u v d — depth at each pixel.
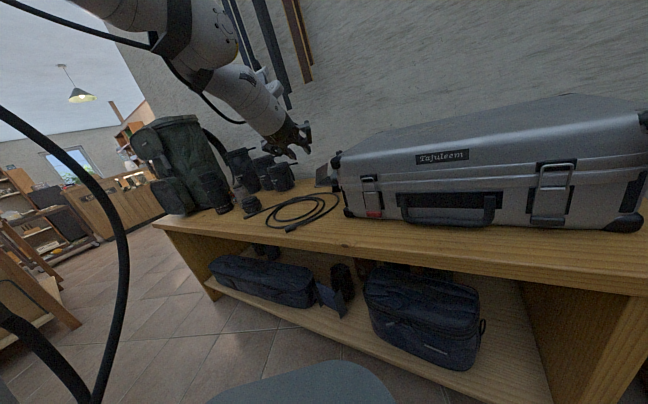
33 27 2.097
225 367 0.795
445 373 0.480
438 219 0.327
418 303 0.479
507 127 0.268
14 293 1.156
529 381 0.427
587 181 0.224
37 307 1.224
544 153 0.233
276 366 0.747
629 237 0.226
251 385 0.435
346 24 0.576
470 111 0.534
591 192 0.228
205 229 0.663
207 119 1.080
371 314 0.571
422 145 0.307
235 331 0.940
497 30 0.443
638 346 0.232
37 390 0.926
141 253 2.244
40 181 5.379
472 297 0.461
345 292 0.712
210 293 1.143
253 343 0.859
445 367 0.480
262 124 0.374
